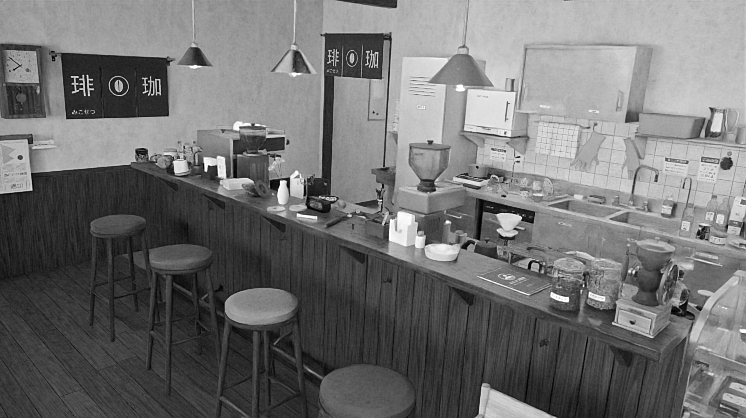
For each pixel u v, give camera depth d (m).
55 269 4.668
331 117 6.430
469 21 4.851
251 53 5.608
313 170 6.508
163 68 4.955
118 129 4.837
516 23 4.546
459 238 2.919
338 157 6.747
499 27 4.658
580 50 3.918
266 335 2.707
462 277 2.044
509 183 4.706
